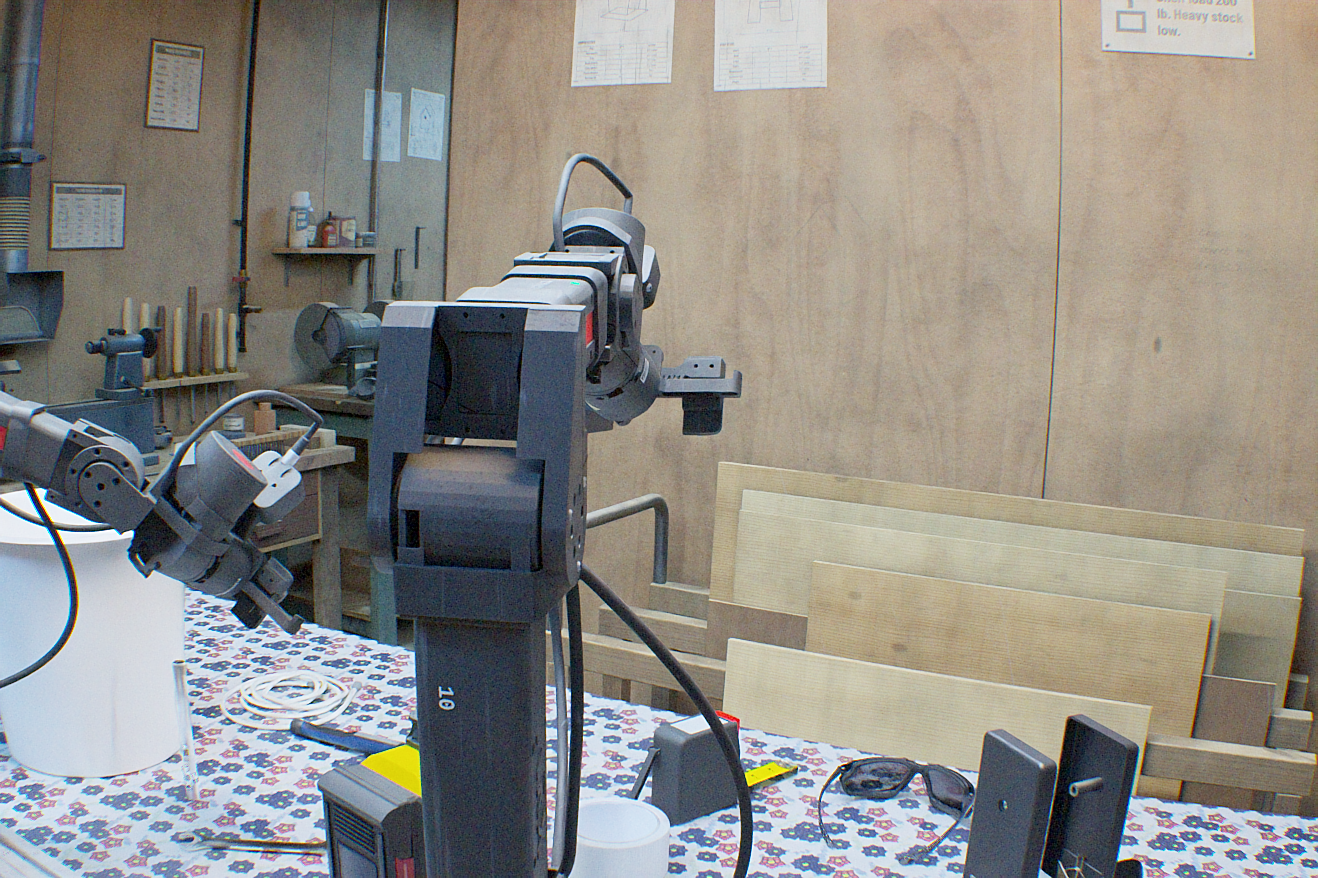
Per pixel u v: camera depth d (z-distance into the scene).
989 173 1.827
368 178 4.336
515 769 0.496
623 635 1.966
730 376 2.095
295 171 3.990
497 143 2.278
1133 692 1.542
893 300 1.934
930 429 1.930
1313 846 0.968
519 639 0.486
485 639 0.486
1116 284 1.750
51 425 0.798
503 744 0.494
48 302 3.036
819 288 1.995
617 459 2.227
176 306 3.587
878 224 1.930
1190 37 1.630
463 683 0.491
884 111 1.899
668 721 1.345
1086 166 1.748
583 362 0.496
